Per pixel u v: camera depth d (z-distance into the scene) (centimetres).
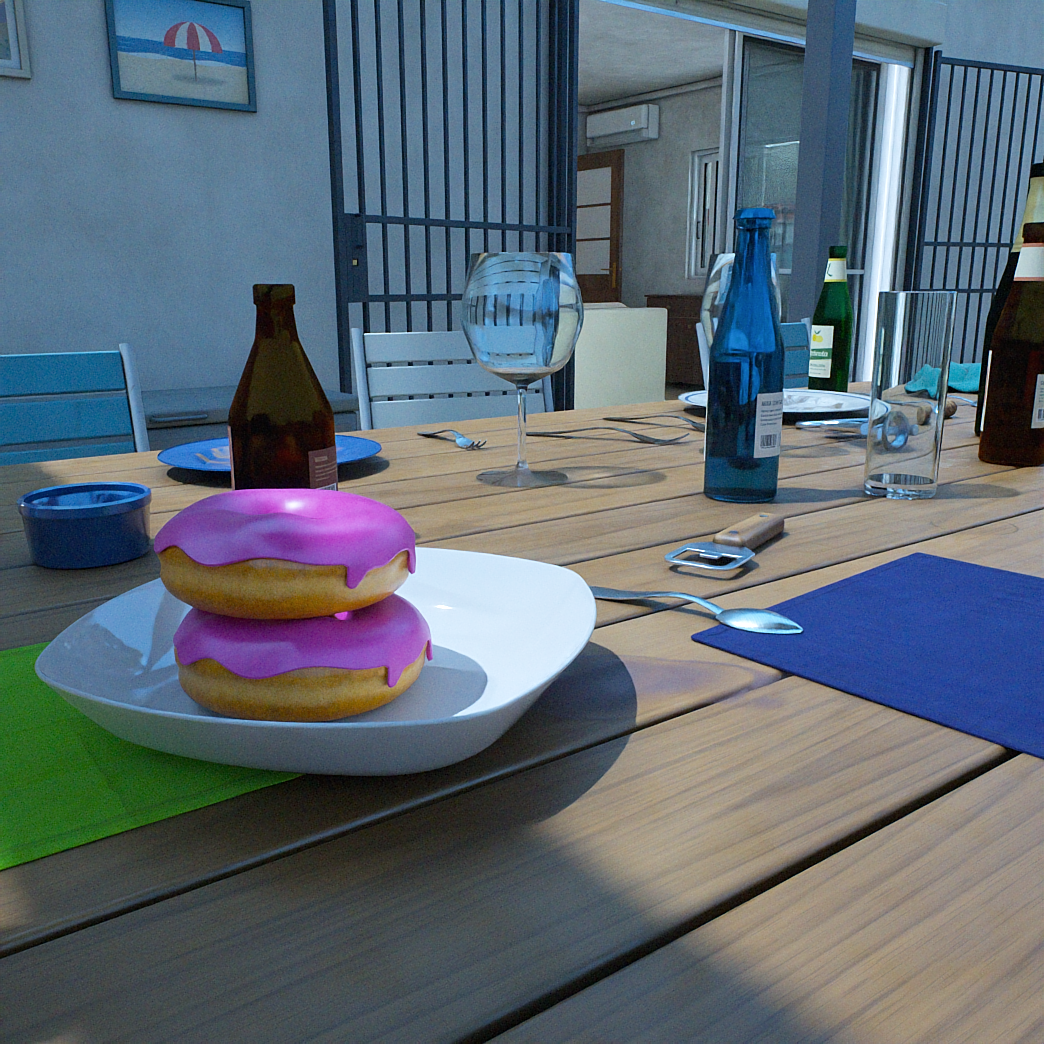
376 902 28.1
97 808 33.0
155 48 310.6
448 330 362.0
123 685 39.0
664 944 27.2
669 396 814.9
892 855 30.4
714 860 30.1
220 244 334.9
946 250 558.2
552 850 30.7
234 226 336.5
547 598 46.4
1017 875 29.3
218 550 35.5
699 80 835.1
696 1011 23.9
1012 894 28.4
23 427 130.1
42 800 33.5
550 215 410.8
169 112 317.2
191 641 37.0
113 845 31.0
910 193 546.7
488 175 391.7
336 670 36.0
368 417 182.1
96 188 308.9
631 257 941.2
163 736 32.8
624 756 36.7
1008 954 25.9
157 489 84.5
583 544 66.5
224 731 31.1
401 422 184.9
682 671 44.6
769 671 44.7
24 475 90.8
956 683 42.9
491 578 48.5
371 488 84.8
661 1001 24.2
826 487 84.8
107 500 66.8
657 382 653.6
